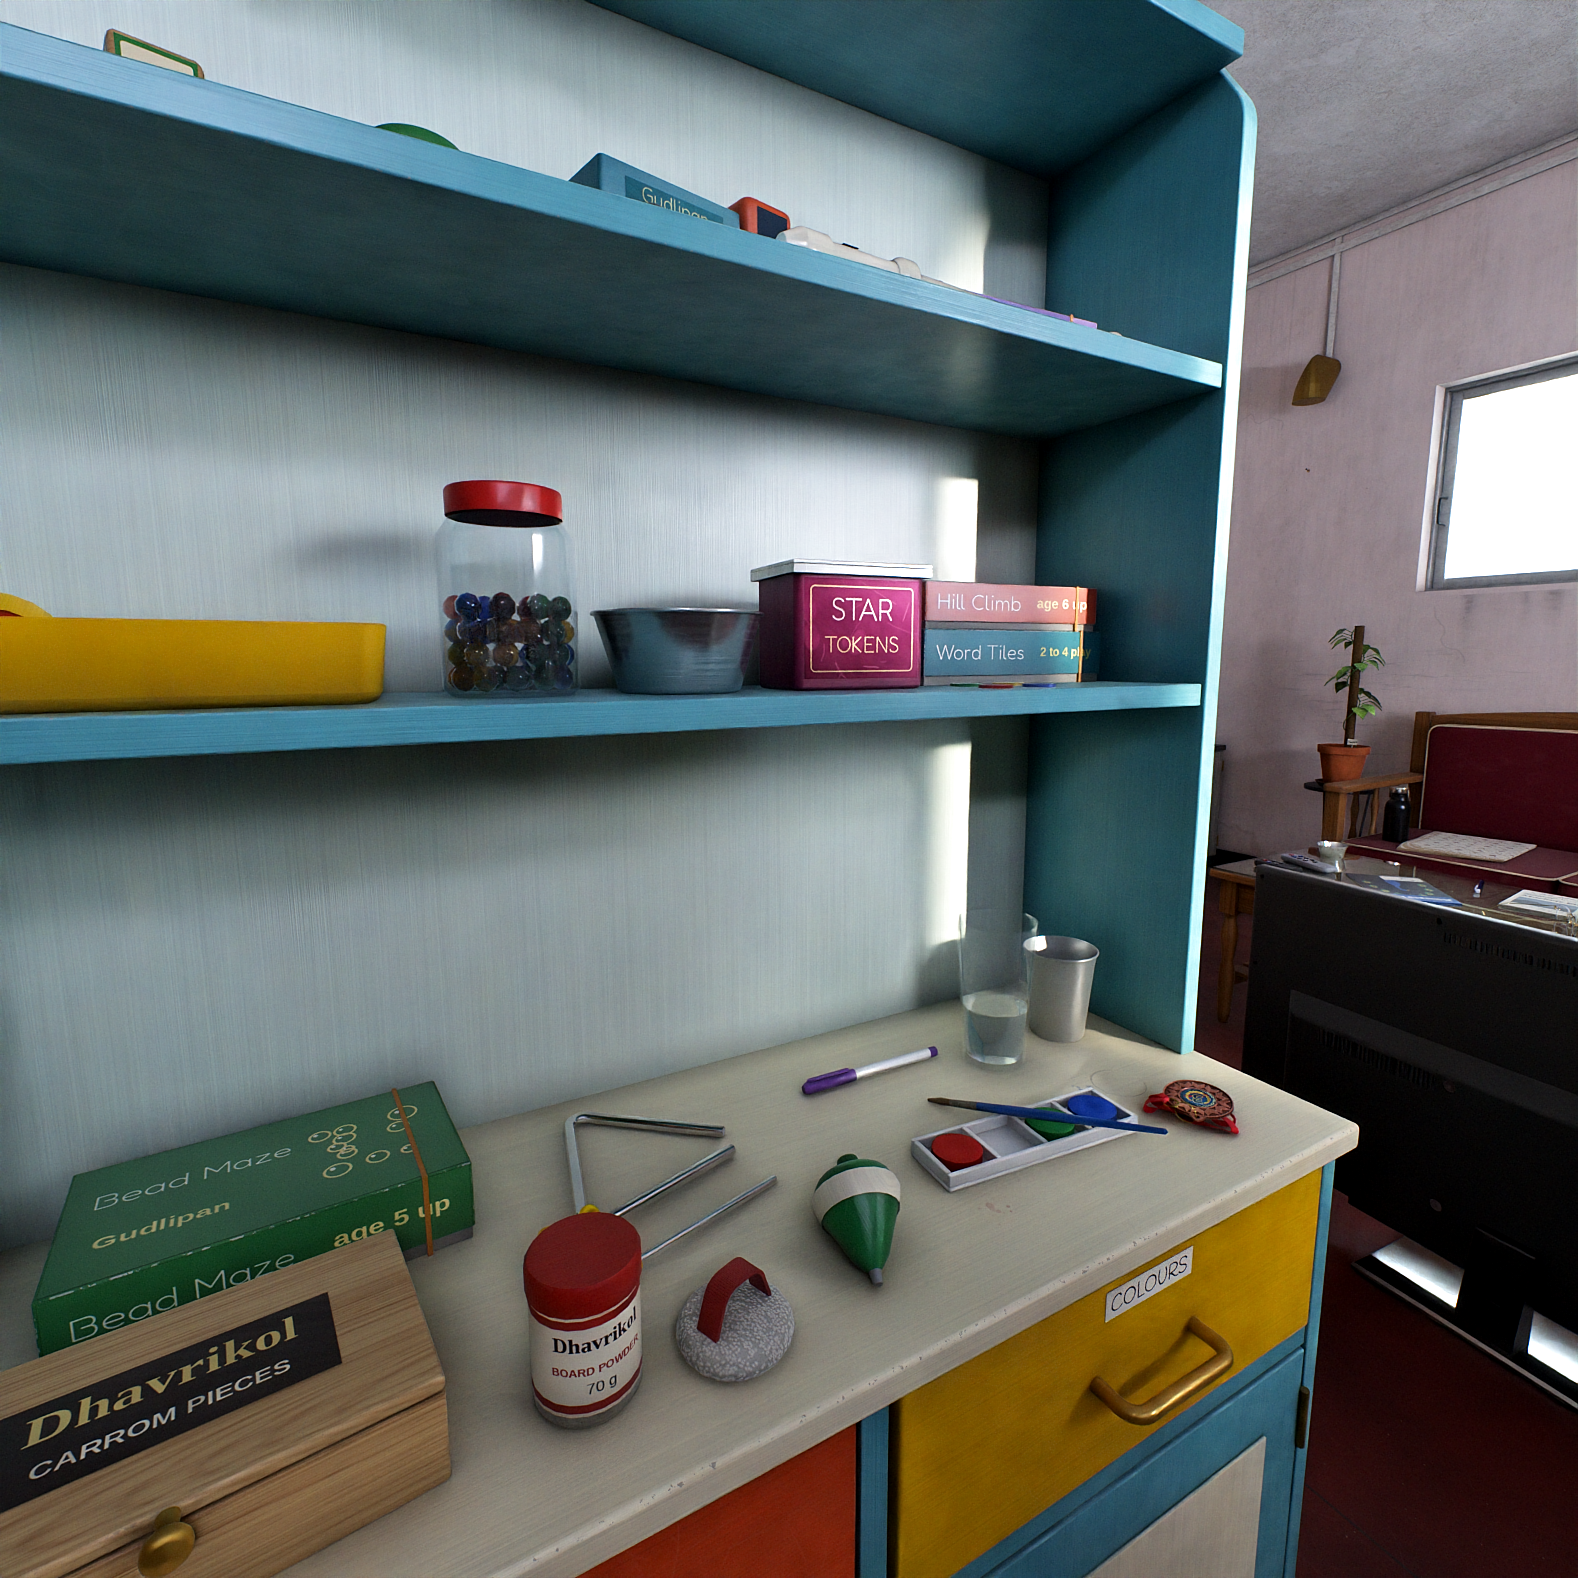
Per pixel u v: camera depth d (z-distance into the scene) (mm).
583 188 406
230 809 528
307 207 393
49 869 487
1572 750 2716
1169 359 627
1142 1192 549
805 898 755
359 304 500
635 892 672
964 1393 459
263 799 537
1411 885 2079
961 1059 732
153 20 465
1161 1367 554
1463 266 3006
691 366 608
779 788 728
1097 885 806
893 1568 453
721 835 705
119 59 318
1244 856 3885
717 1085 688
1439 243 3064
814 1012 776
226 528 510
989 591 694
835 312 514
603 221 413
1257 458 3707
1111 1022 805
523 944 632
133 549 489
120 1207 460
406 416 550
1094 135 722
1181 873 725
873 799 780
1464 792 2978
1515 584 2996
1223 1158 586
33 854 483
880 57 627
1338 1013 1462
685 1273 478
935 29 600
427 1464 351
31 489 463
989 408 713
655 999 693
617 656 520
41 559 469
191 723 355
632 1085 689
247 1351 363
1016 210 779
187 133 337
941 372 623
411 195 383
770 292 486
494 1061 632
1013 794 870
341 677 408
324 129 352
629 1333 389
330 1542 331
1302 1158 591
